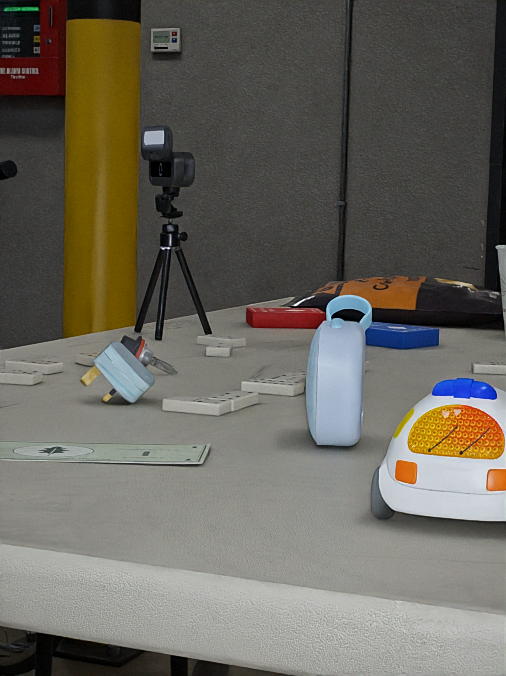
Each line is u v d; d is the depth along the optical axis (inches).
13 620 29.18
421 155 222.59
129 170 109.27
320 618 26.47
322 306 74.81
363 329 41.09
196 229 238.45
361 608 26.22
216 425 43.69
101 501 33.37
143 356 53.54
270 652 26.99
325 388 39.55
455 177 220.87
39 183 249.08
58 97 246.05
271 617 26.85
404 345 63.89
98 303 109.31
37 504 32.91
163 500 33.64
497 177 217.90
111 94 107.65
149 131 66.04
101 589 28.20
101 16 106.88
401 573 28.01
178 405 45.79
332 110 227.44
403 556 29.26
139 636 28.05
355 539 30.52
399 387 52.48
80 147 108.32
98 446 39.66
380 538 30.66
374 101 224.66
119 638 28.29
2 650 107.94
